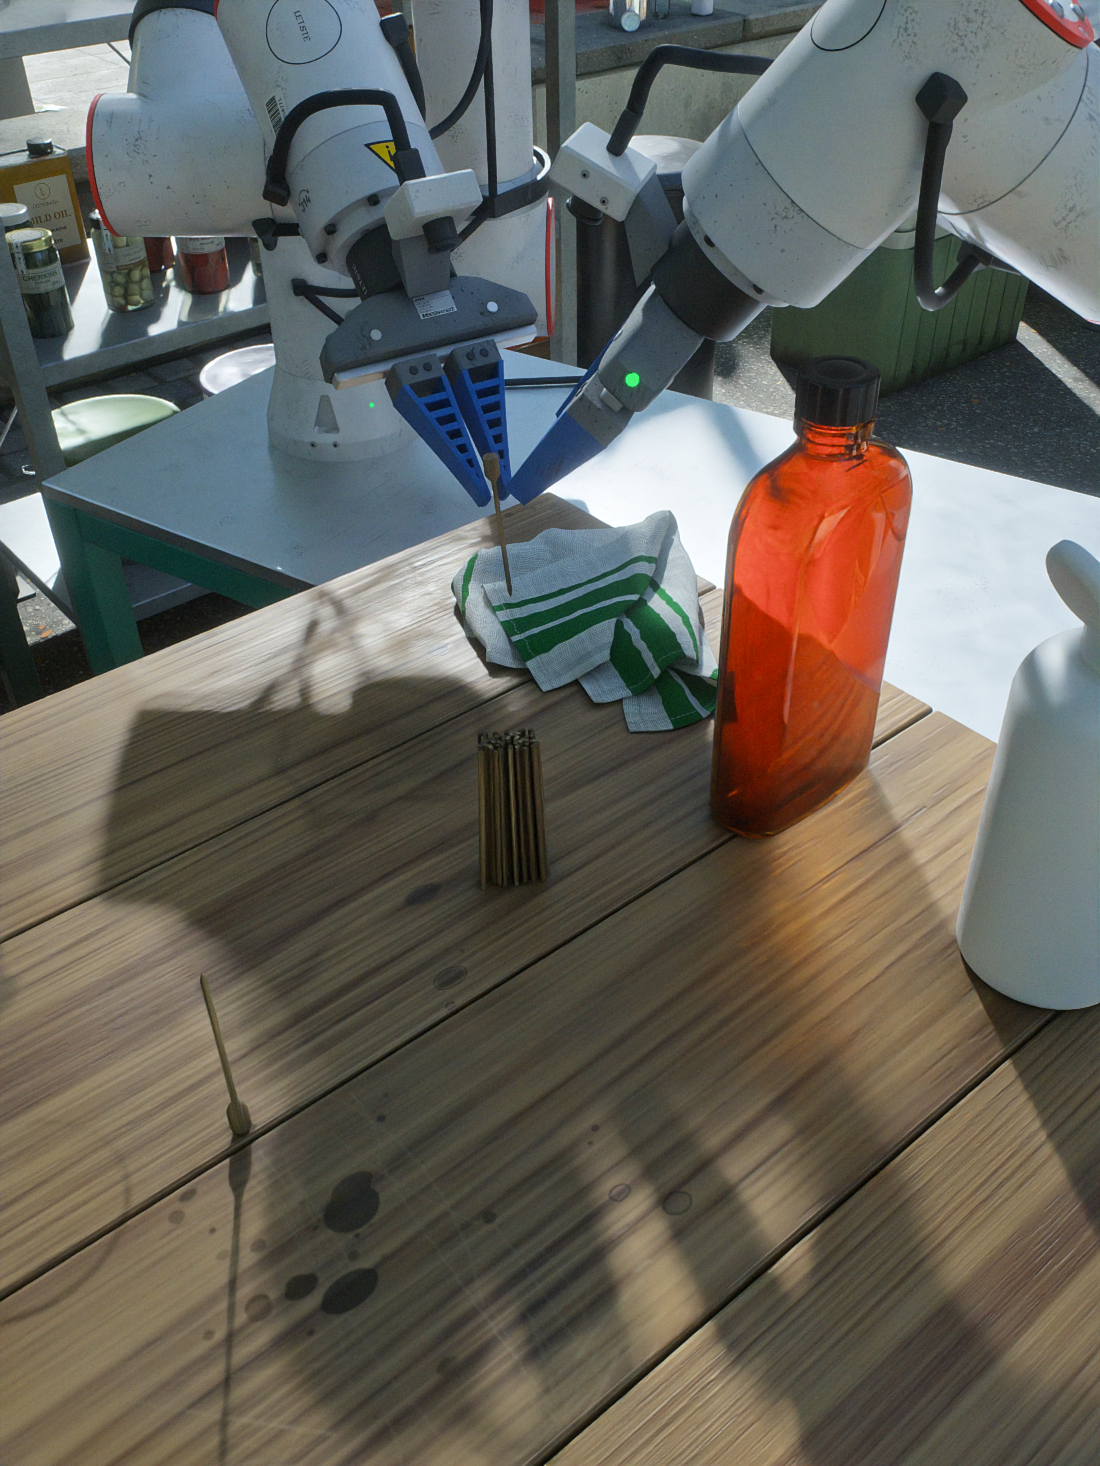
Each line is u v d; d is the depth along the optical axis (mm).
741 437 1267
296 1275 458
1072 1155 491
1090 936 513
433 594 796
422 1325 444
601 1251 464
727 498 1175
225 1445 414
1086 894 500
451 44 1029
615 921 586
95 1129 505
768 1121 504
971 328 3105
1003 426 2894
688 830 631
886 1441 413
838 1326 442
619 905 595
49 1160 495
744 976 560
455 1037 537
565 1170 489
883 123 485
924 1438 413
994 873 524
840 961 566
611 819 638
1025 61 466
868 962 565
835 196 506
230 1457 412
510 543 841
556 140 2195
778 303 558
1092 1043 531
